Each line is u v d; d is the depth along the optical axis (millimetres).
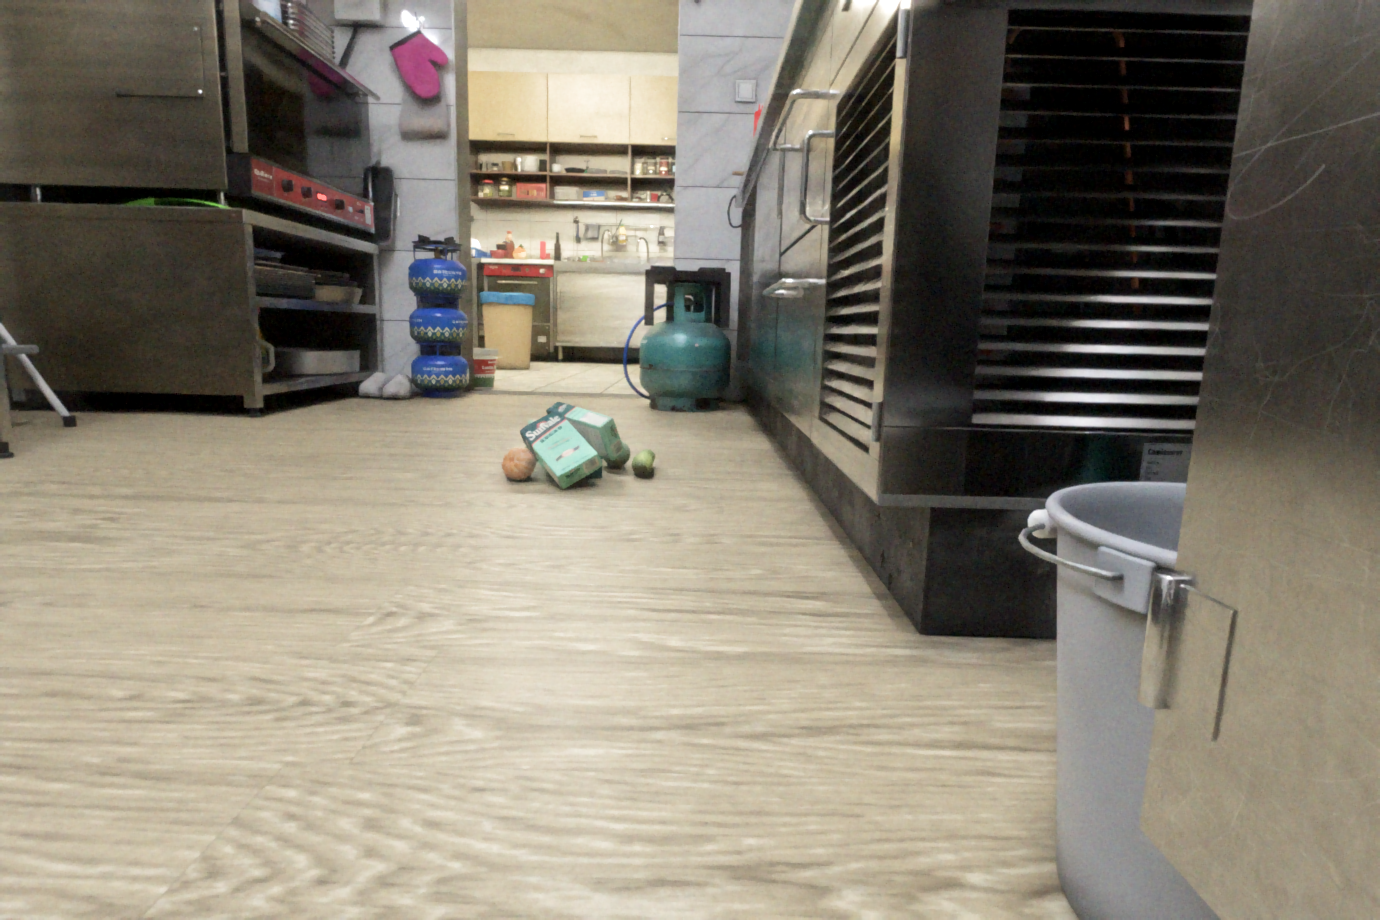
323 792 485
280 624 750
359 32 3058
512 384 3894
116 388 2289
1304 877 181
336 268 3153
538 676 654
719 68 3071
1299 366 187
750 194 2727
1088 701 370
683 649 718
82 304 2249
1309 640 181
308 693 613
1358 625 168
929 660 709
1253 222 203
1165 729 234
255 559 950
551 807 476
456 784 497
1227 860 206
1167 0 658
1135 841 350
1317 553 180
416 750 536
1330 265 178
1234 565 207
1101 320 710
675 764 527
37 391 2413
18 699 591
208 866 417
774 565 985
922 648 736
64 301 2248
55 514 1135
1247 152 206
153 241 2217
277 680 634
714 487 1467
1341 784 171
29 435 1855
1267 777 193
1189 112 678
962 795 501
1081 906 391
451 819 462
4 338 1971
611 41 6351
